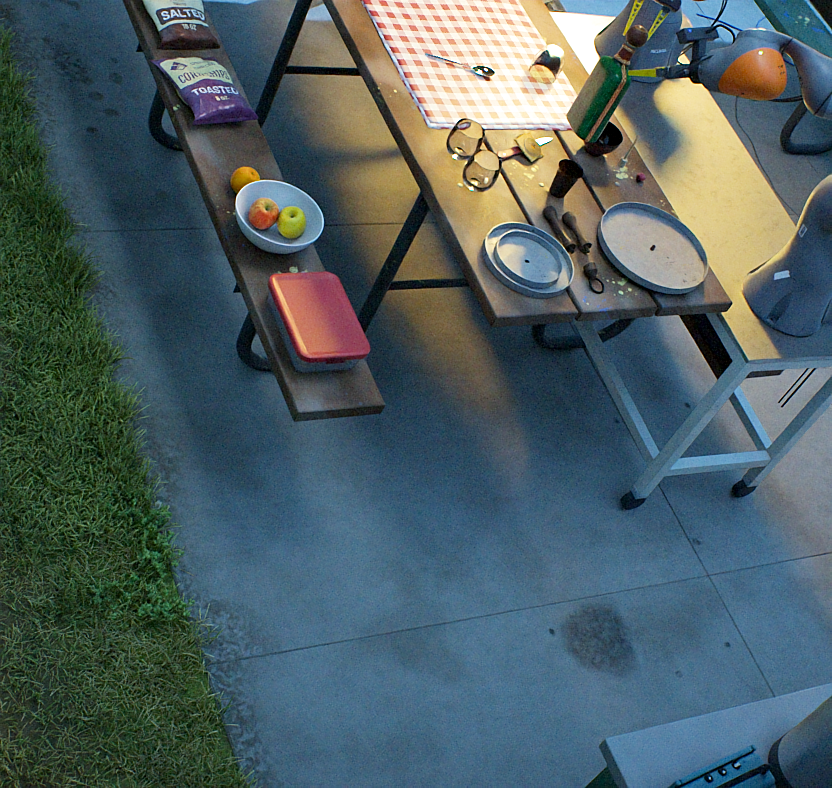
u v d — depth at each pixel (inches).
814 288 151.49
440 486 161.74
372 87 153.02
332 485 156.48
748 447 183.66
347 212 184.69
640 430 166.38
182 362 159.80
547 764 144.00
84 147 175.35
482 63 161.62
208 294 167.48
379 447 162.16
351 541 152.72
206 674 137.25
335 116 195.92
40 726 128.26
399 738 140.00
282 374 139.59
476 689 146.63
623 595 161.18
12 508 139.92
